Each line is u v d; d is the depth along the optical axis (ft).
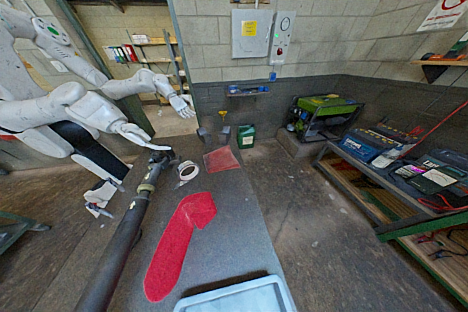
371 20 4.195
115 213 1.348
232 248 1.067
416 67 3.422
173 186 1.611
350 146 3.831
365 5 3.945
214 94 5.024
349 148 3.869
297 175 5.009
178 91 13.509
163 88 2.012
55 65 3.569
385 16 3.865
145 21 9.660
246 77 4.792
